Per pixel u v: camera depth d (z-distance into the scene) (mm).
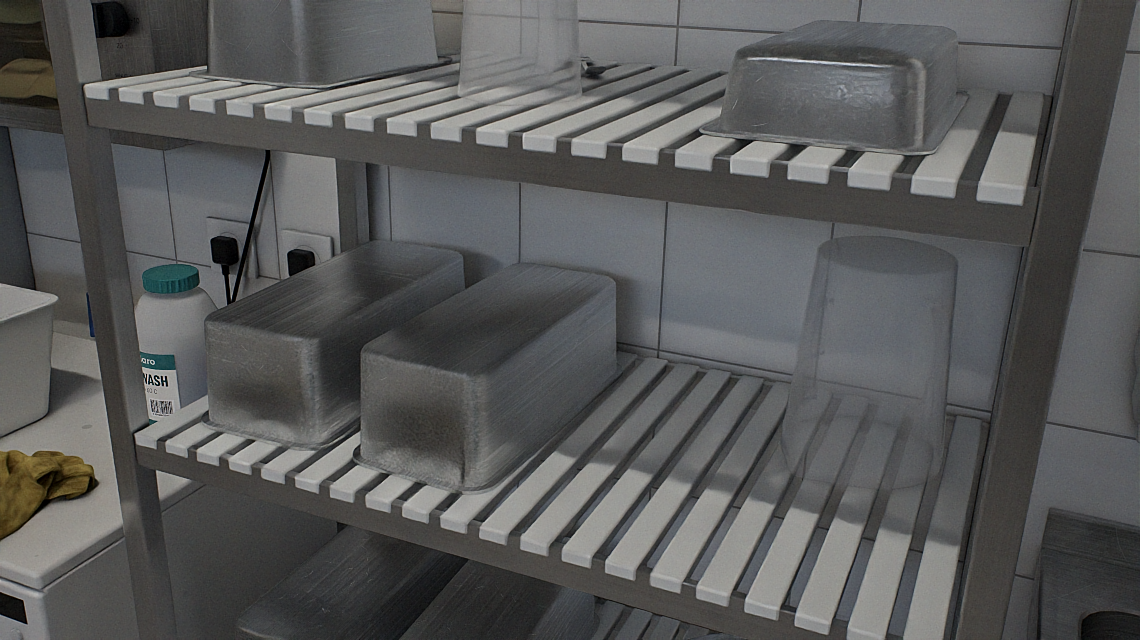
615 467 1059
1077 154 647
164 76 1028
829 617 835
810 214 731
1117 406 1136
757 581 878
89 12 972
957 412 1210
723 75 1123
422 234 1440
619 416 1173
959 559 1268
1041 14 1046
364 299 1149
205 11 1292
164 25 1237
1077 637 1056
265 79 1004
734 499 1016
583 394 1190
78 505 1252
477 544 958
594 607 1475
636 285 1329
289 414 1075
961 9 1074
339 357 1090
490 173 827
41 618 1141
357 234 1423
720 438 1119
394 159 860
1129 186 1063
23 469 1237
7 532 1187
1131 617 1101
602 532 942
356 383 1126
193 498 1324
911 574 1300
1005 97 1051
